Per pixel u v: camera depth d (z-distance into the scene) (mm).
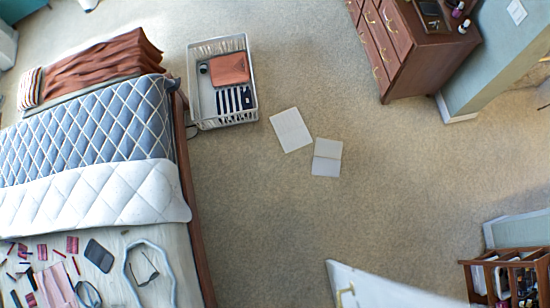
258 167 2279
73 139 1659
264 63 2481
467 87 1939
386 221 2179
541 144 2310
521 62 1452
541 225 1478
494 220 2103
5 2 2217
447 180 2244
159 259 1511
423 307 474
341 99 2401
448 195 2217
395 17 1718
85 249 1511
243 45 2526
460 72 1974
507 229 1847
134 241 1532
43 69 2016
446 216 2179
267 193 2235
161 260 1510
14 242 1499
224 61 2410
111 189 1569
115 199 1556
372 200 2216
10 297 1412
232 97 2375
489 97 1970
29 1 2418
